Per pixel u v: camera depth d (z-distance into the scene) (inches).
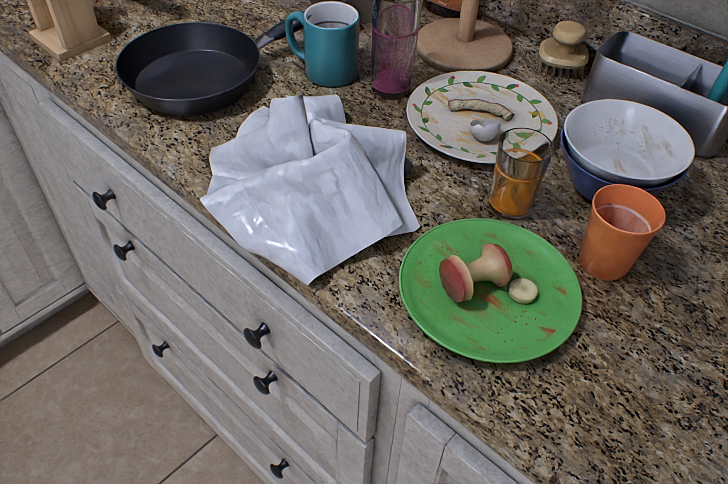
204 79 37.30
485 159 32.52
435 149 33.92
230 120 35.10
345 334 28.10
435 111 35.66
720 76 32.99
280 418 39.73
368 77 38.26
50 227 59.49
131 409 62.30
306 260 27.01
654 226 26.74
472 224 29.52
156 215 34.86
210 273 33.78
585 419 23.69
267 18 42.57
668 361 25.48
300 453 40.99
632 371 25.12
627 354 25.65
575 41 37.11
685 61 35.07
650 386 24.70
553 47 38.59
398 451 31.11
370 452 32.97
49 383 63.93
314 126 29.59
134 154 33.96
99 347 66.90
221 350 40.77
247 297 31.80
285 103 29.34
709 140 33.10
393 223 28.18
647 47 36.00
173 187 32.55
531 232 29.12
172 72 37.69
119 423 61.29
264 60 39.18
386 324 26.29
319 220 27.87
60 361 65.67
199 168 32.39
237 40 38.49
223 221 28.62
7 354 66.02
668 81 36.31
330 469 38.90
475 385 24.51
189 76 37.46
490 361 24.53
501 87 37.13
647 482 22.16
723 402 24.32
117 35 40.62
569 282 27.39
